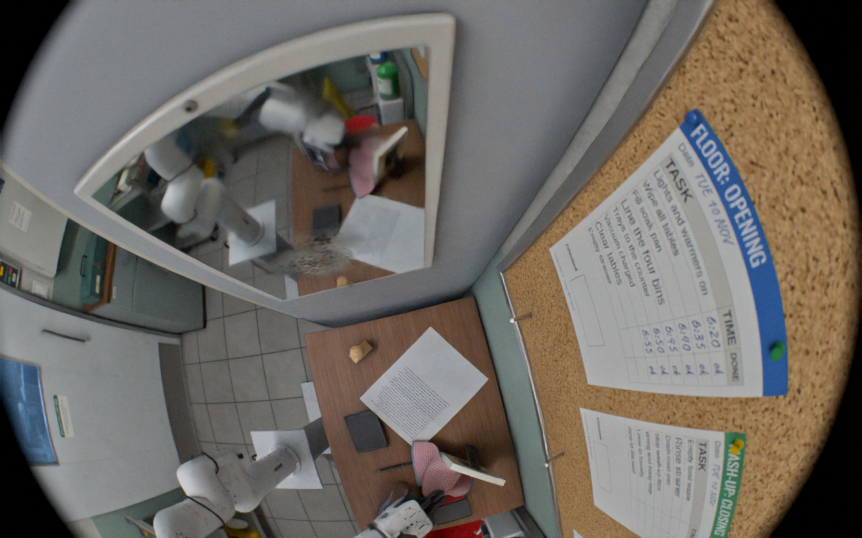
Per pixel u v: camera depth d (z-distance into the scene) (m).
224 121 0.104
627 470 0.166
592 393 0.240
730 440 0.062
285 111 0.115
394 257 0.360
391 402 0.671
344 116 0.132
